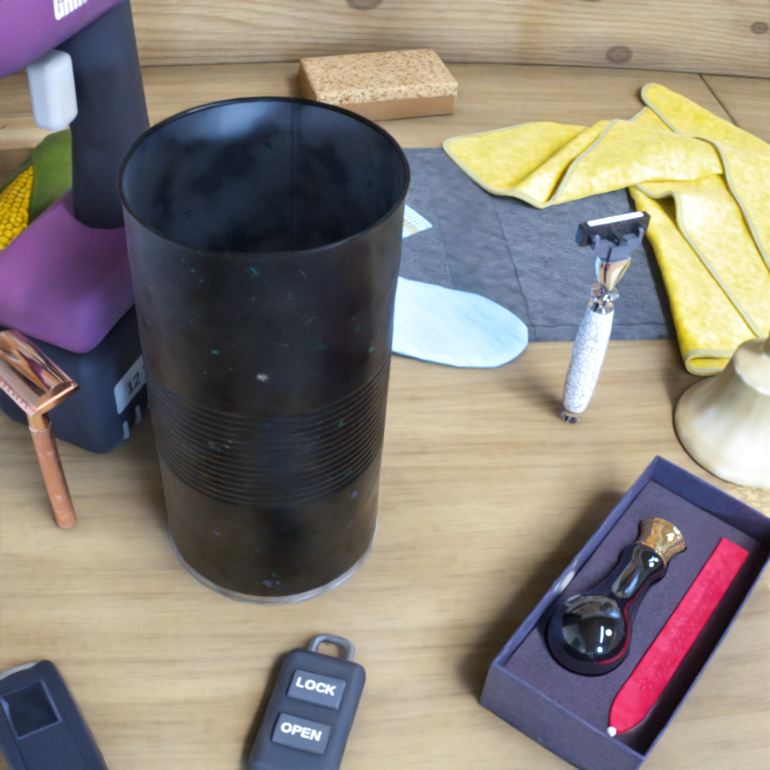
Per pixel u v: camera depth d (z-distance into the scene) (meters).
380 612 0.450
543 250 0.643
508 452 0.524
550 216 0.671
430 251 0.634
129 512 0.481
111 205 0.474
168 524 0.475
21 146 0.677
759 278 0.627
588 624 0.403
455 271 0.622
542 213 0.673
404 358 0.570
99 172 0.463
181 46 0.792
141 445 0.512
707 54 0.843
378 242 0.332
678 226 0.658
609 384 0.564
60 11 0.349
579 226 0.453
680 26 0.821
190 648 0.430
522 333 0.582
